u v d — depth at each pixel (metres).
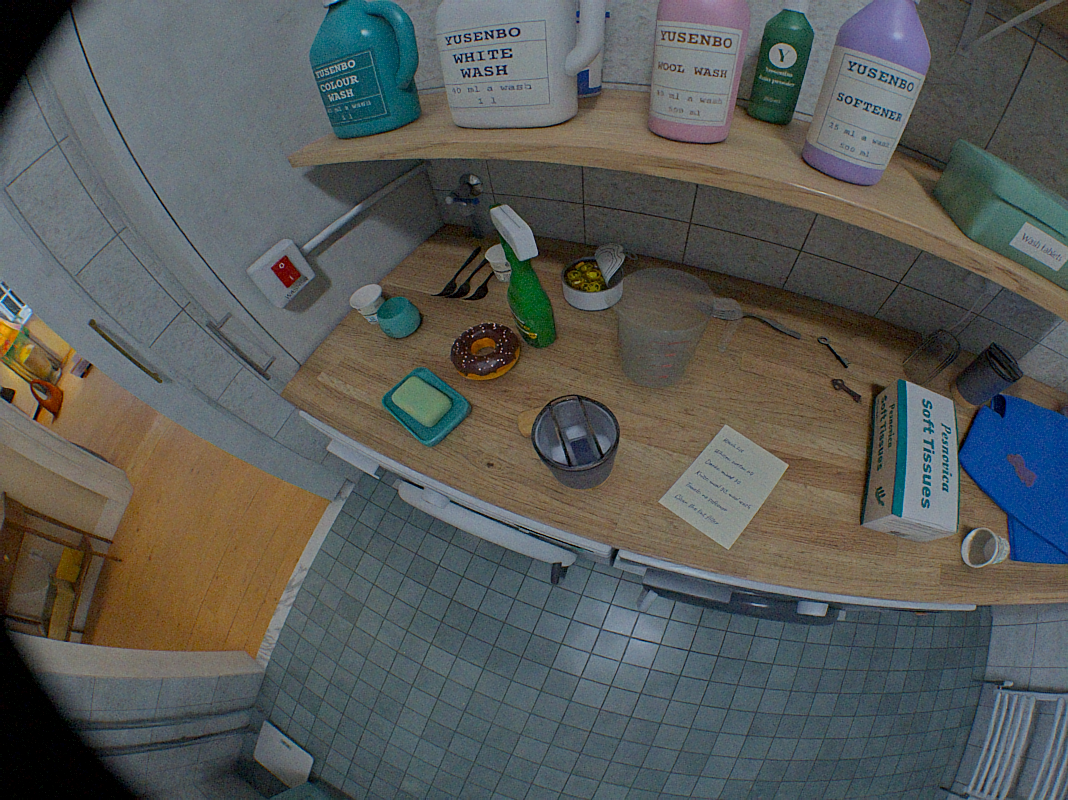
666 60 0.221
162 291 0.421
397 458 0.441
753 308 0.632
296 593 0.924
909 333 0.618
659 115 0.266
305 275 0.456
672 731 0.767
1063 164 0.249
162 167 0.189
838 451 0.467
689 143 0.282
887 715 0.710
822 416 0.502
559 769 0.662
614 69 0.416
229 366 0.645
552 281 0.656
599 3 0.202
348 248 0.555
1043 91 0.194
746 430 0.487
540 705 0.815
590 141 0.276
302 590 0.937
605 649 0.952
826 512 0.414
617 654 0.943
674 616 1.027
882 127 0.204
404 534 1.142
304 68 0.298
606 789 0.617
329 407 0.479
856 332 0.610
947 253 0.231
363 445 0.473
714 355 0.564
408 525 1.165
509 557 1.131
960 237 0.227
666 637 0.981
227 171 0.281
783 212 0.540
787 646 0.942
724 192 0.547
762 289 0.665
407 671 0.831
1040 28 0.129
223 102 0.221
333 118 0.315
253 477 1.181
